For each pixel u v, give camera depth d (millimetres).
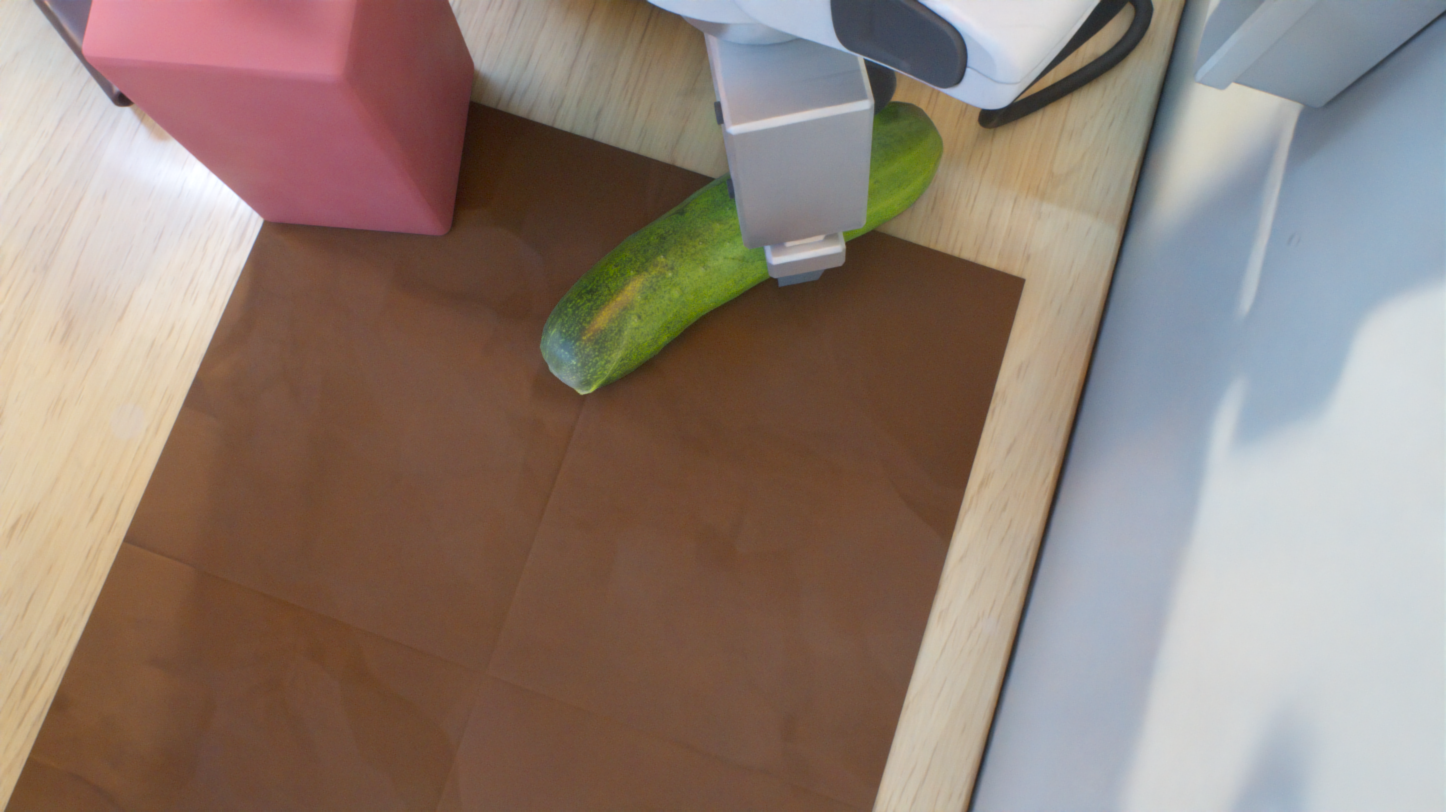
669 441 384
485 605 372
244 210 403
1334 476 211
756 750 363
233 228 401
